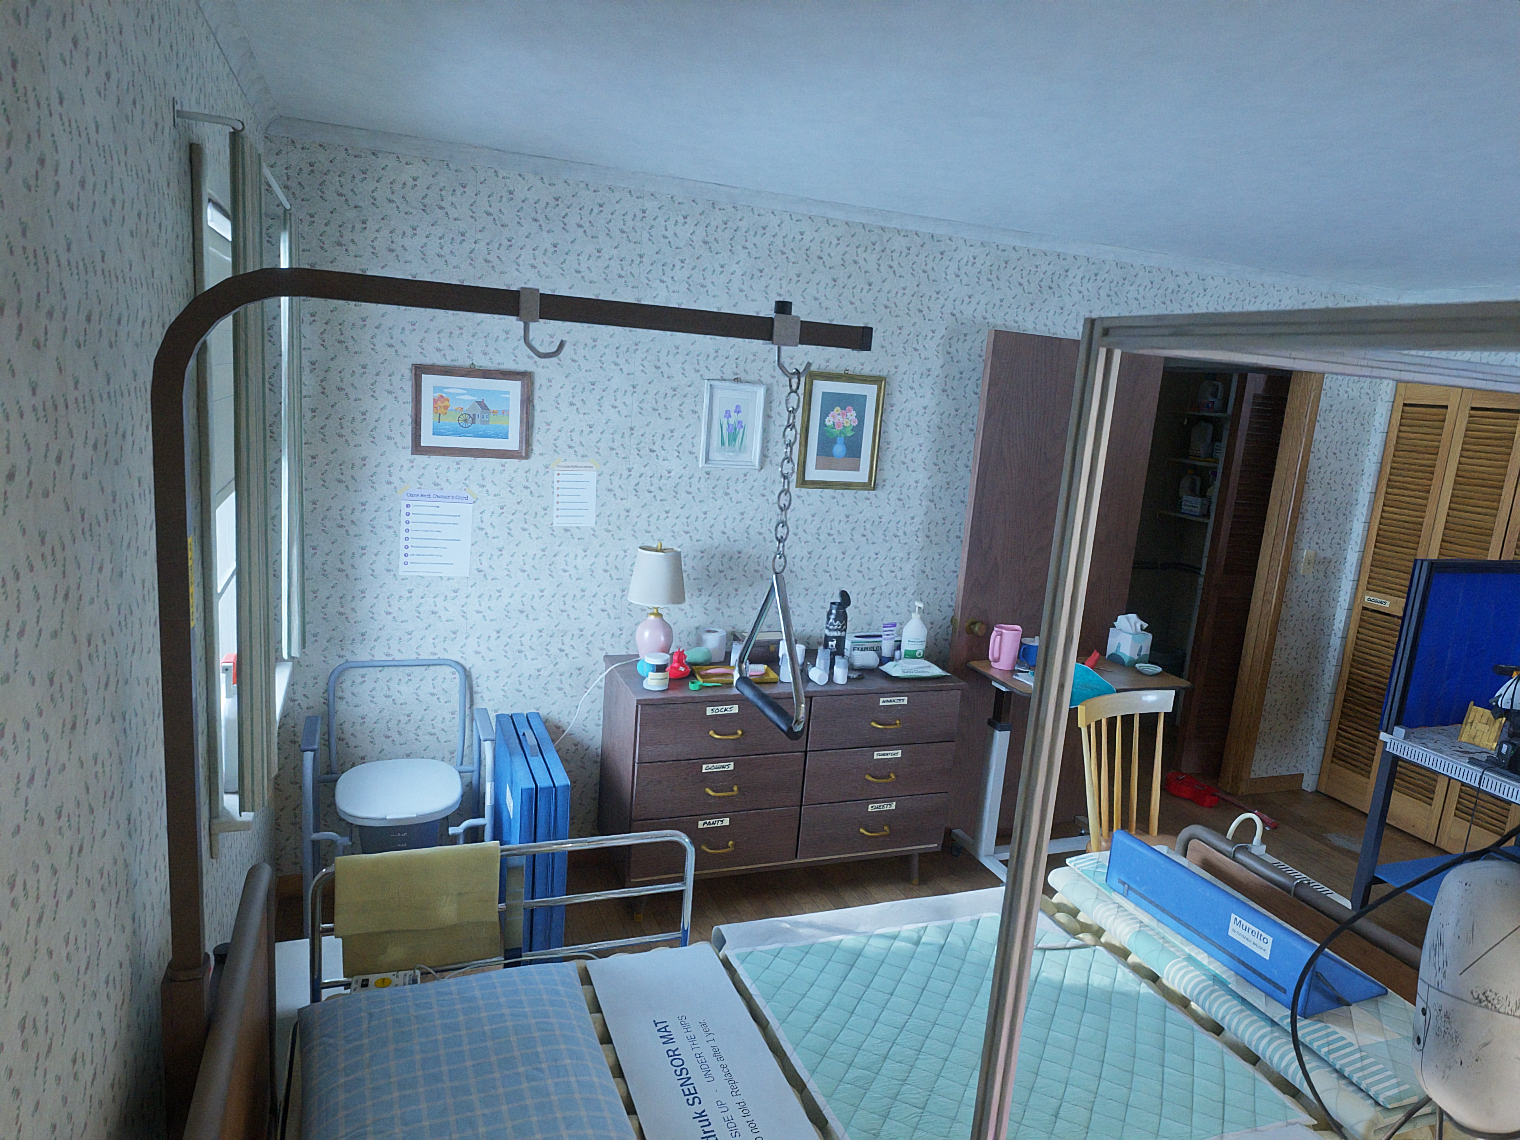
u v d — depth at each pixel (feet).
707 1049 5.486
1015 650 11.919
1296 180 8.299
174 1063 4.136
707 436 11.123
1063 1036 5.845
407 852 6.027
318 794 10.141
